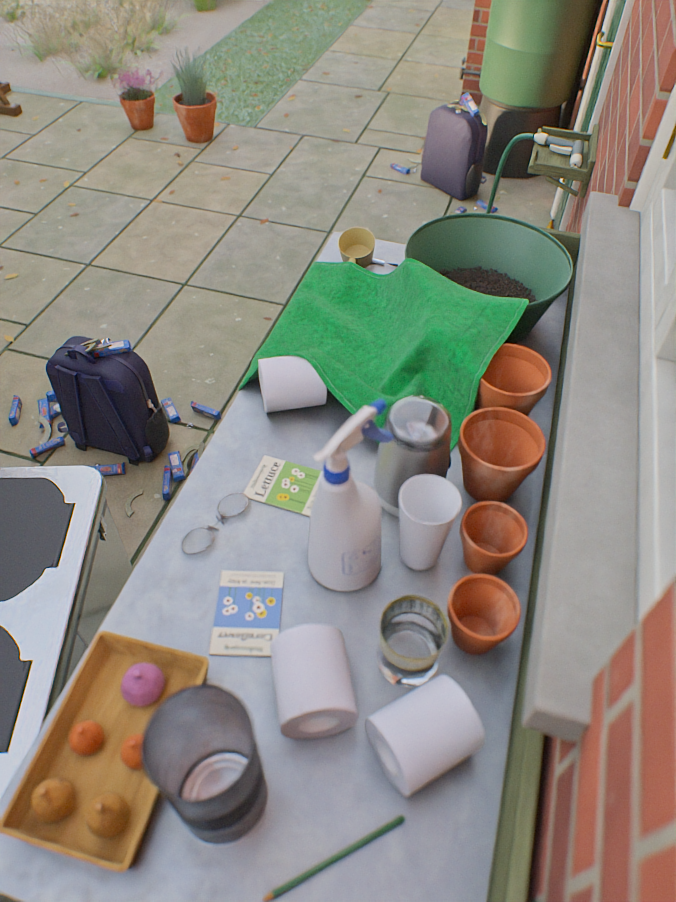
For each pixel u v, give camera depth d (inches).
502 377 44.59
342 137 149.53
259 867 27.38
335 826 28.45
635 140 45.89
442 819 28.72
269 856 27.65
